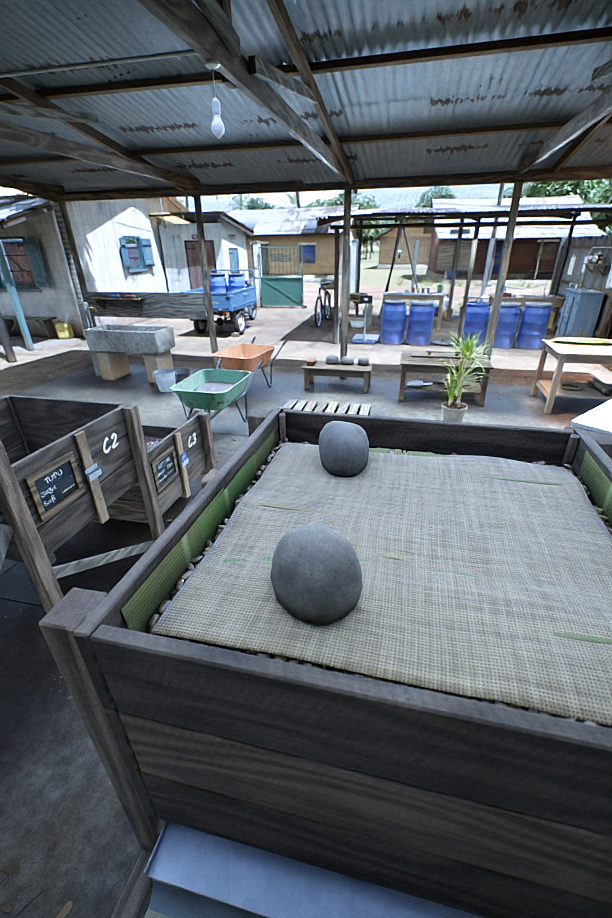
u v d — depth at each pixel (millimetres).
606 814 443
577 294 7720
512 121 3852
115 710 596
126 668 527
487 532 800
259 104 2327
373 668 545
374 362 7180
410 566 723
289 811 607
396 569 716
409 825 547
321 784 551
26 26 2683
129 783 712
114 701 575
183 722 558
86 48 2887
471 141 4276
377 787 522
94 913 1254
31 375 6681
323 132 4086
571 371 6534
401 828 555
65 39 2800
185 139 4315
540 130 4012
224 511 879
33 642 2124
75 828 1439
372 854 610
